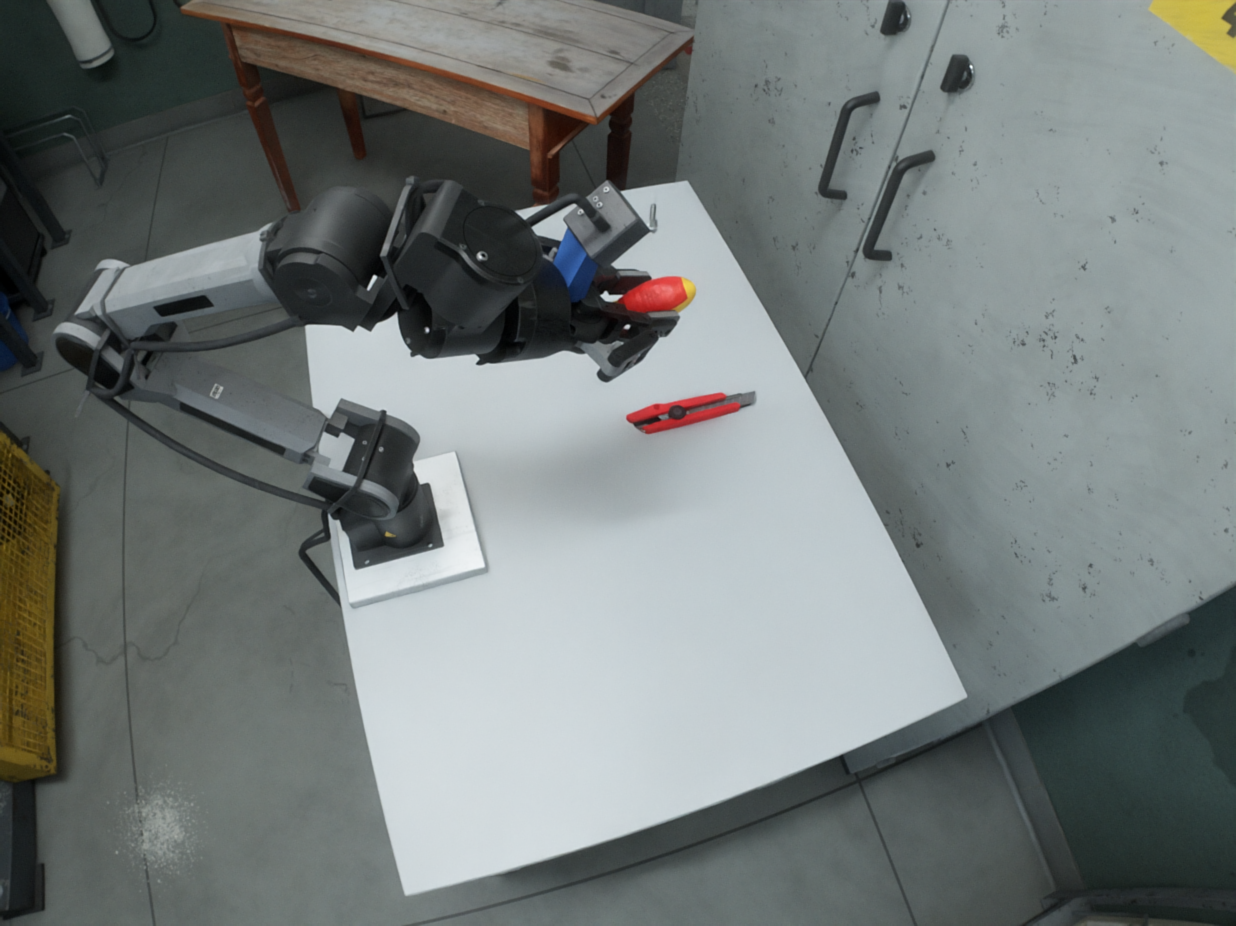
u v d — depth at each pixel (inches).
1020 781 56.28
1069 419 25.71
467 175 94.59
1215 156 16.52
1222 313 17.82
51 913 47.05
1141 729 41.63
